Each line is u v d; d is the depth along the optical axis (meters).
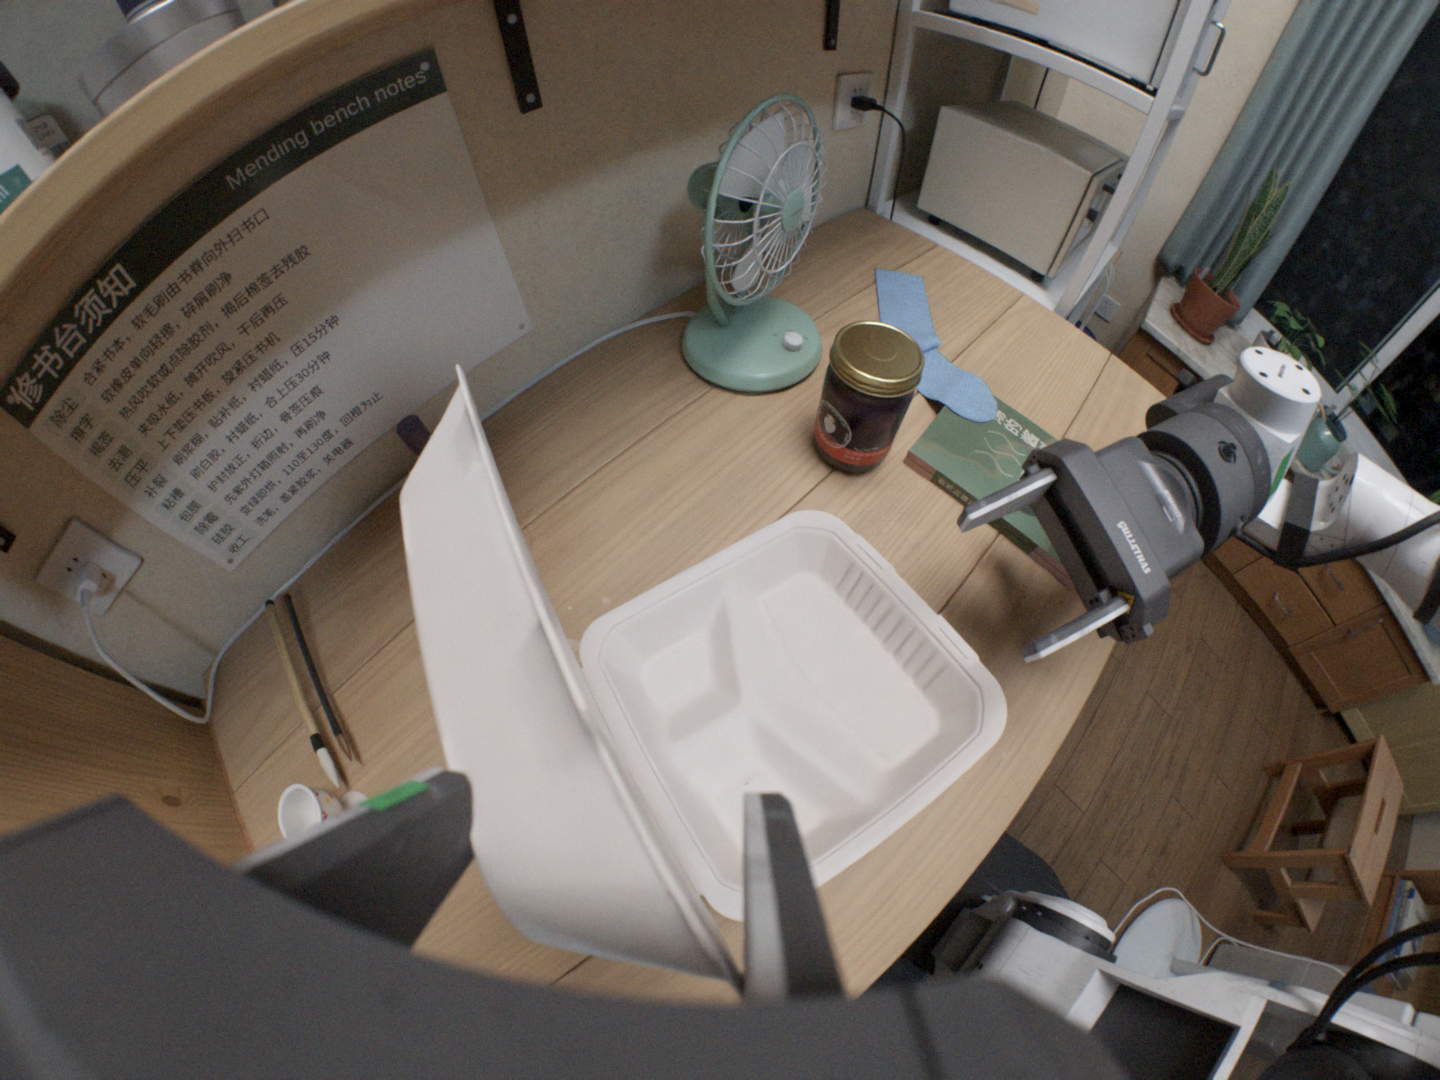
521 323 0.454
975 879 0.722
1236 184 0.612
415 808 0.067
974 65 0.577
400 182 0.270
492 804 0.082
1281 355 0.171
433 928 0.278
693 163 0.450
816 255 0.622
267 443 0.322
